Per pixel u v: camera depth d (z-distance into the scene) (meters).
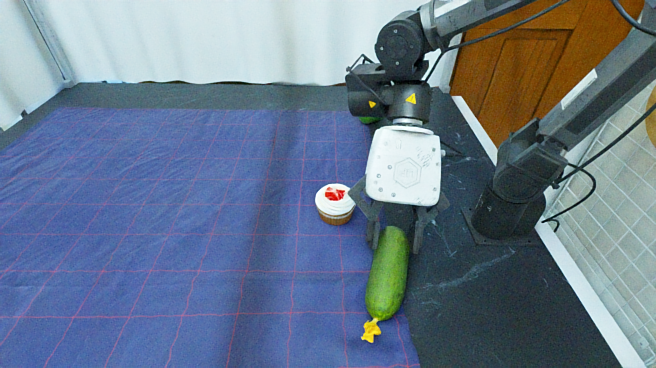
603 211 1.199
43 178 0.614
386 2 0.813
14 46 0.773
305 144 0.716
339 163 0.667
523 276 0.473
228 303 0.432
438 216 0.561
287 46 0.895
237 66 0.931
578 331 0.413
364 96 0.473
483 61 1.049
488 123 1.203
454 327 0.414
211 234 0.520
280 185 0.612
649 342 1.027
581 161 1.281
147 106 0.833
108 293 0.440
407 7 0.829
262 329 0.407
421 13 0.386
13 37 0.768
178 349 0.387
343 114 0.820
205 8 0.831
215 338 0.397
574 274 0.481
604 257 1.179
